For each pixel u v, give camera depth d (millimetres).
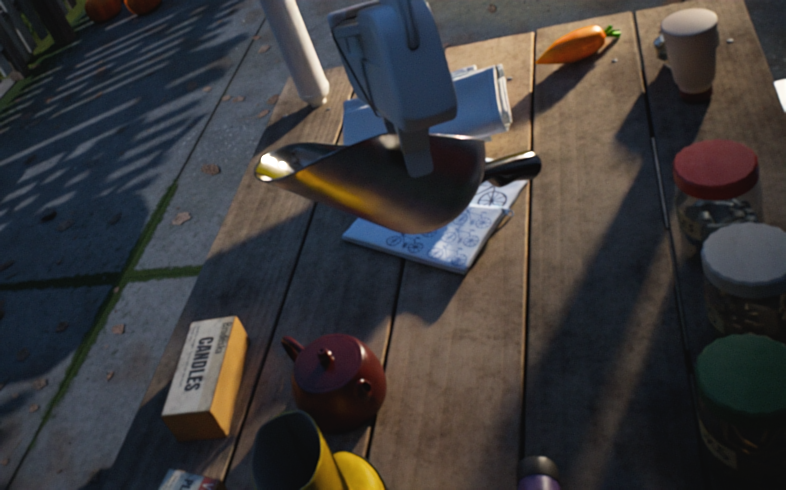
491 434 739
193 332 927
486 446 731
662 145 965
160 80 3662
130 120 3437
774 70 2225
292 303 975
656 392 714
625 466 671
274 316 968
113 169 3138
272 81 3256
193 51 3795
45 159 3428
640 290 808
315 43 3395
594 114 1059
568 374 761
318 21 3563
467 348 827
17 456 2073
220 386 853
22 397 2250
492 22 3001
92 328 2387
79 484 1924
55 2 4458
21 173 3402
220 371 863
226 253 1101
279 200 1157
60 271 2693
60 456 2019
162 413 843
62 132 3588
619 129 1017
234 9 4039
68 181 3191
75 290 2574
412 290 921
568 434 712
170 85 3579
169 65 3763
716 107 985
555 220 929
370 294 940
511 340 816
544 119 1088
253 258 1072
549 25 2839
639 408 708
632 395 720
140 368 2173
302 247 1064
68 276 2652
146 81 3709
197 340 914
